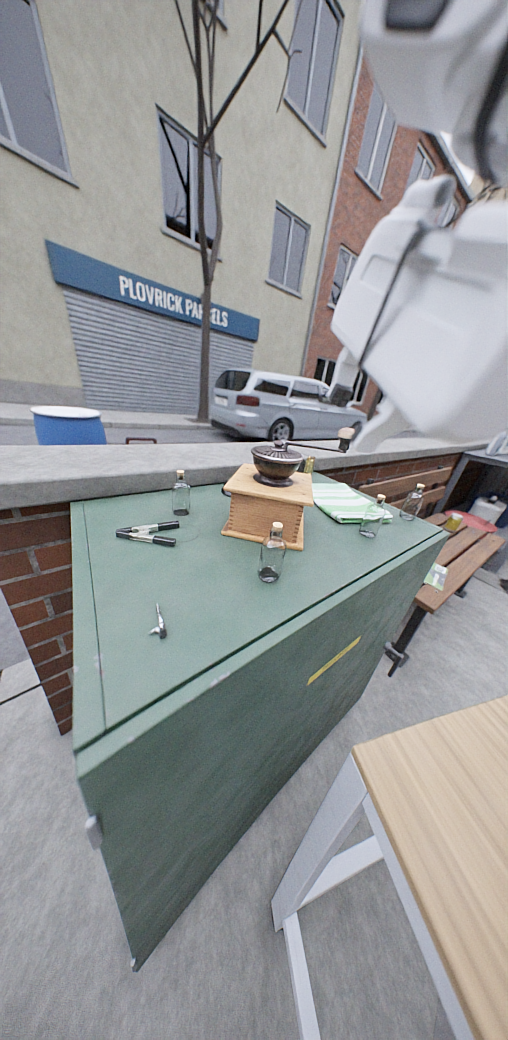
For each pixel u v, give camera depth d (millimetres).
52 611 634
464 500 2865
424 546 557
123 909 354
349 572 435
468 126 114
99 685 238
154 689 240
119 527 472
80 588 335
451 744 328
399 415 159
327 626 384
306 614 344
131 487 589
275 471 454
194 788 336
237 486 452
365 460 1167
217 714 285
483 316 105
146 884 370
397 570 488
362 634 546
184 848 411
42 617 627
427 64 115
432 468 1810
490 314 101
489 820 278
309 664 412
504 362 97
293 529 468
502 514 2243
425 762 309
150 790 265
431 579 1096
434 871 245
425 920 231
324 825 381
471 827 272
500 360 96
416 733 332
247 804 557
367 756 305
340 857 613
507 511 2215
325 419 5596
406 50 114
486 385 102
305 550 479
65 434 1896
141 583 355
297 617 338
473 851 259
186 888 517
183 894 521
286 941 536
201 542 460
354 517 596
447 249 126
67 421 1877
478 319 107
